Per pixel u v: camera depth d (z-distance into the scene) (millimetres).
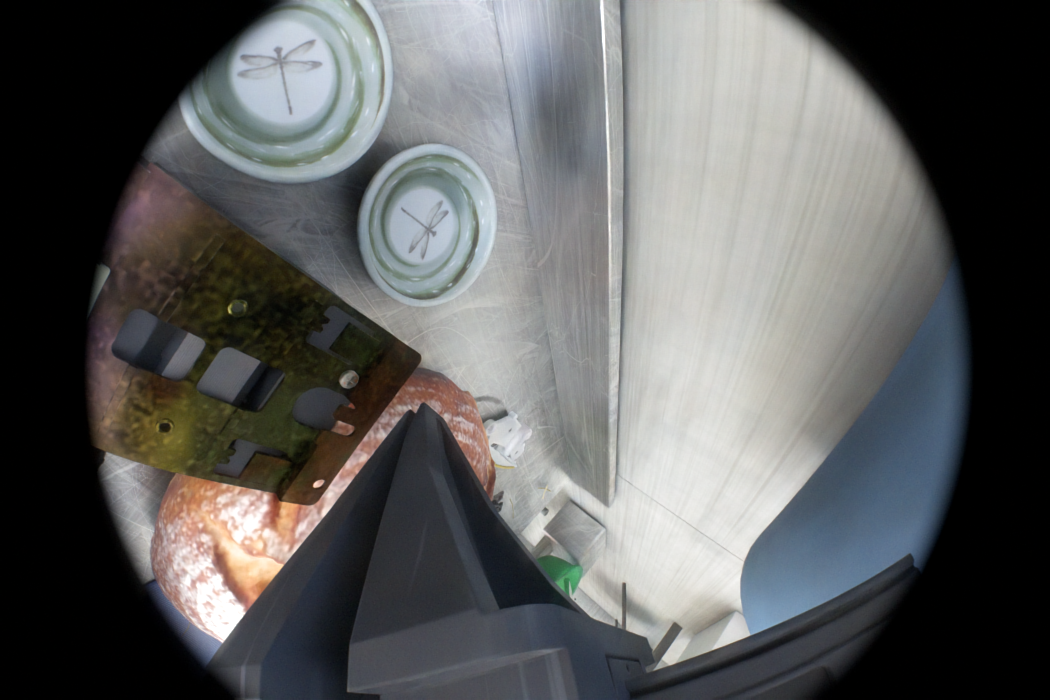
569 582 758
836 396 234
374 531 85
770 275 220
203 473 120
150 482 183
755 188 195
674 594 733
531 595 82
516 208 294
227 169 155
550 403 477
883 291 177
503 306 334
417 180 216
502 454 415
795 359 241
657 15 170
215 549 159
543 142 248
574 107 215
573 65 197
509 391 399
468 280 261
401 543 62
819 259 193
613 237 263
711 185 212
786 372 252
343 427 193
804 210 184
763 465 325
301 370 132
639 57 192
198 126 123
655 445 436
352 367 147
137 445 100
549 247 312
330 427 154
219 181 155
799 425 271
